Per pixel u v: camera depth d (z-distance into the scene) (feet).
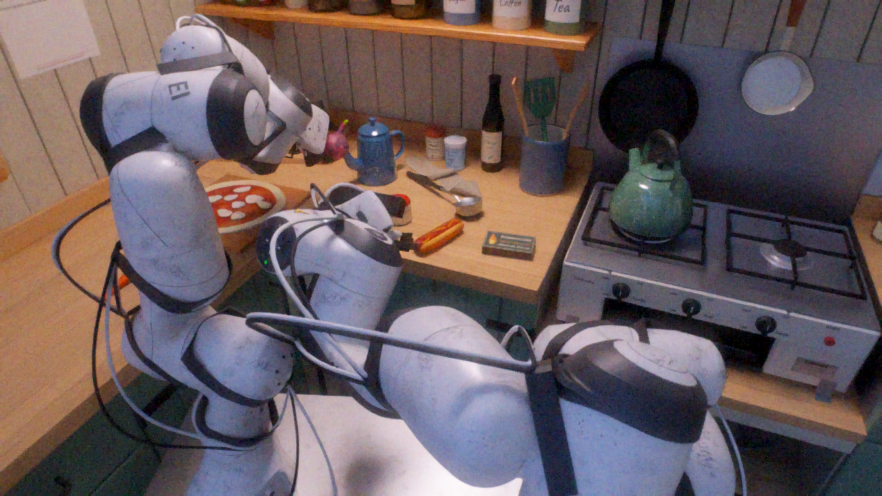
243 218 4.370
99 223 4.454
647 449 1.262
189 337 2.400
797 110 4.258
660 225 3.835
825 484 3.801
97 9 4.336
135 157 1.992
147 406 3.466
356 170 4.866
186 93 2.052
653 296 3.726
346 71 5.688
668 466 1.280
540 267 3.928
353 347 2.178
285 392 4.958
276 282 4.481
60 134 4.285
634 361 1.326
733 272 3.665
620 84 4.604
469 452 1.322
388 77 5.535
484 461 1.326
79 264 3.989
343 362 2.043
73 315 3.527
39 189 4.224
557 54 4.240
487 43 4.955
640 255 3.868
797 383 3.697
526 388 1.407
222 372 2.335
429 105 5.524
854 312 3.378
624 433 1.272
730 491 1.507
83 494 3.150
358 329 1.403
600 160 5.121
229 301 3.996
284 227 1.907
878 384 3.344
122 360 3.201
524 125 4.577
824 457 3.899
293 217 2.202
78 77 4.318
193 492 2.837
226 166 5.291
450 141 5.057
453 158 5.092
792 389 3.655
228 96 2.063
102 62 4.476
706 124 4.583
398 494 3.123
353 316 2.237
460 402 1.362
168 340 2.369
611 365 1.325
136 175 1.943
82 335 3.374
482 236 4.261
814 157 4.388
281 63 5.952
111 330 3.411
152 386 3.479
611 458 1.277
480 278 3.852
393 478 3.206
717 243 4.013
